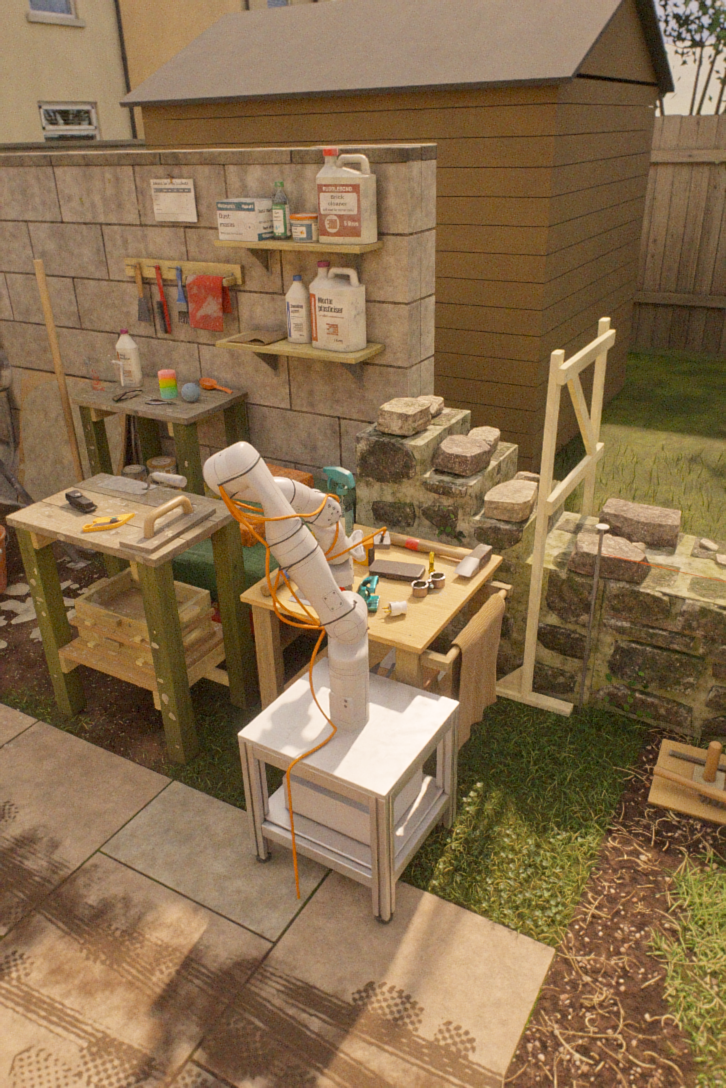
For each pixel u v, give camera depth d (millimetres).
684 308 6342
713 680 2390
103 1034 1708
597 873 2045
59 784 2377
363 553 2020
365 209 2652
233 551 2419
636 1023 1697
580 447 4740
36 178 3468
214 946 1887
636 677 2482
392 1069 1631
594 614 2492
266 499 1659
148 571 2149
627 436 4884
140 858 2123
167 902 1999
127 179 3230
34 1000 1780
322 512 1881
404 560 2442
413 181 2696
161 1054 1668
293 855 1933
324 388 3156
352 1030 1701
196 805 2286
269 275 3071
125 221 3320
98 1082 1621
